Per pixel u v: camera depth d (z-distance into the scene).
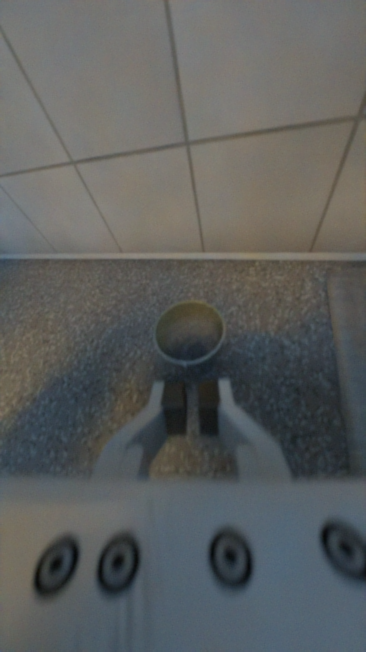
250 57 0.106
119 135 0.150
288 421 0.131
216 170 0.154
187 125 0.136
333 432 0.123
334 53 0.099
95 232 0.234
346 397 0.129
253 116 0.125
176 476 0.127
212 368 0.159
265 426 0.132
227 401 0.083
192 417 0.144
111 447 0.068
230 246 0.208
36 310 0.237
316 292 0.176
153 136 0.146
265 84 0.113
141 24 0.105
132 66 0.119
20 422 0.167
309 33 0.096
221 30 0.101
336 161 0.134
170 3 0.098
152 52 0.113
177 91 0.124
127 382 0.167
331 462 0.116
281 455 0.061
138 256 0.247
